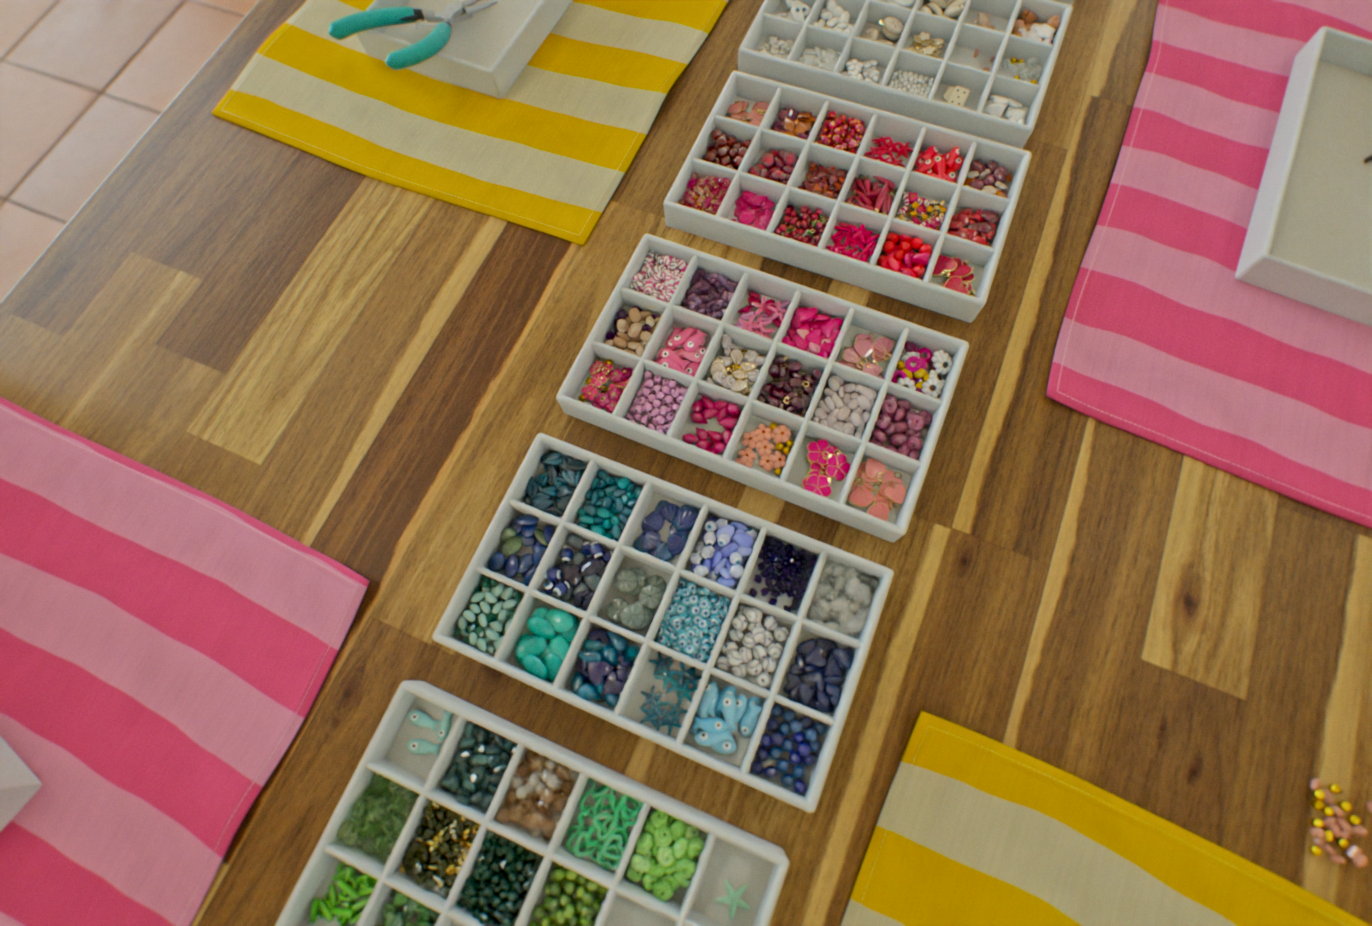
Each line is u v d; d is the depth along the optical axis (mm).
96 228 477
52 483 411
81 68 1584
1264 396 397
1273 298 418
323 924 326
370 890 320
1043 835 327
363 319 442
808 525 384
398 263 455
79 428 425
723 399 400
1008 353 414
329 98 507
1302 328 411
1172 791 332
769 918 303
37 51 1611
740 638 356
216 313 449
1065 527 378
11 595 390
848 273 425
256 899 334
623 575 366
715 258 419
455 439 411
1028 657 356
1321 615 356
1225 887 316
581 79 500
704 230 443
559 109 493
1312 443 386
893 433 396
